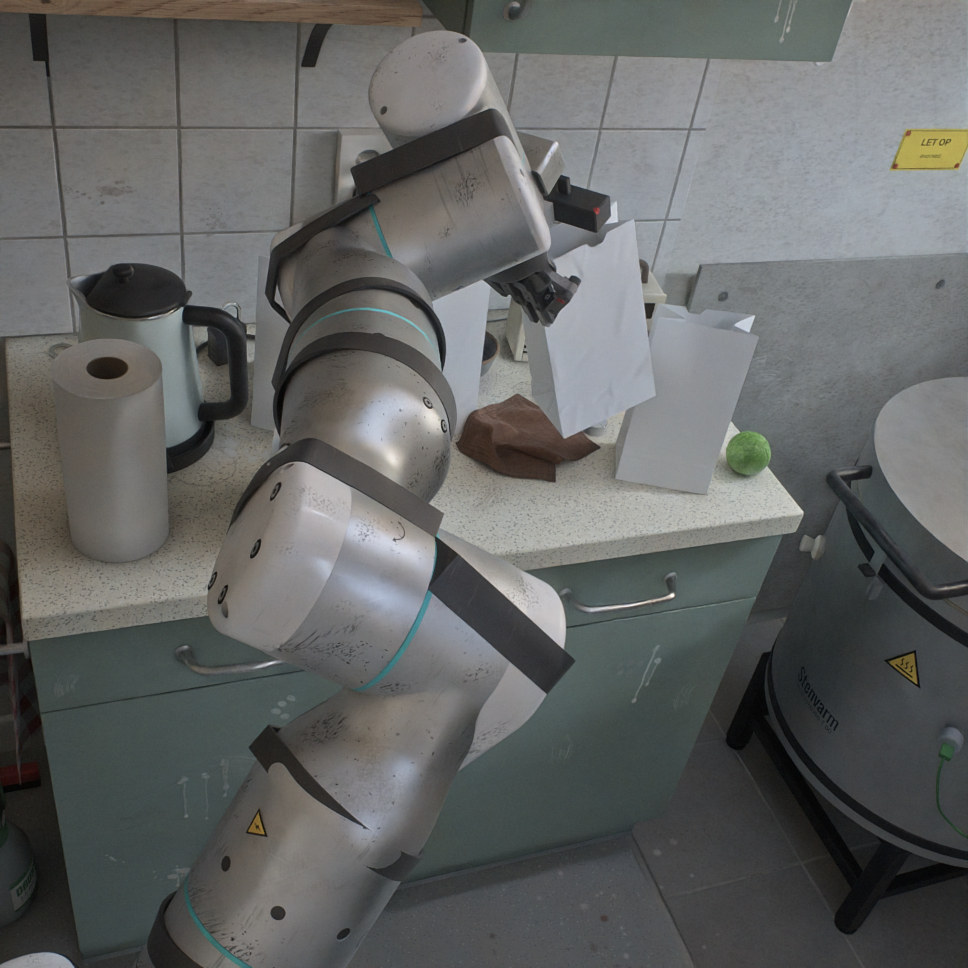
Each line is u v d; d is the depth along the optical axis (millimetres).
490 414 1604
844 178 1909
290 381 706
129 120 1449
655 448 1513
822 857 2203
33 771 2036
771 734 2264
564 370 1280
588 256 1197
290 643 567
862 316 2095
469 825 1832
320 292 768
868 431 2323
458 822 1814
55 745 1383
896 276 2057
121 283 1324
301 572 549
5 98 1382
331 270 789
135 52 1398
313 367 685
